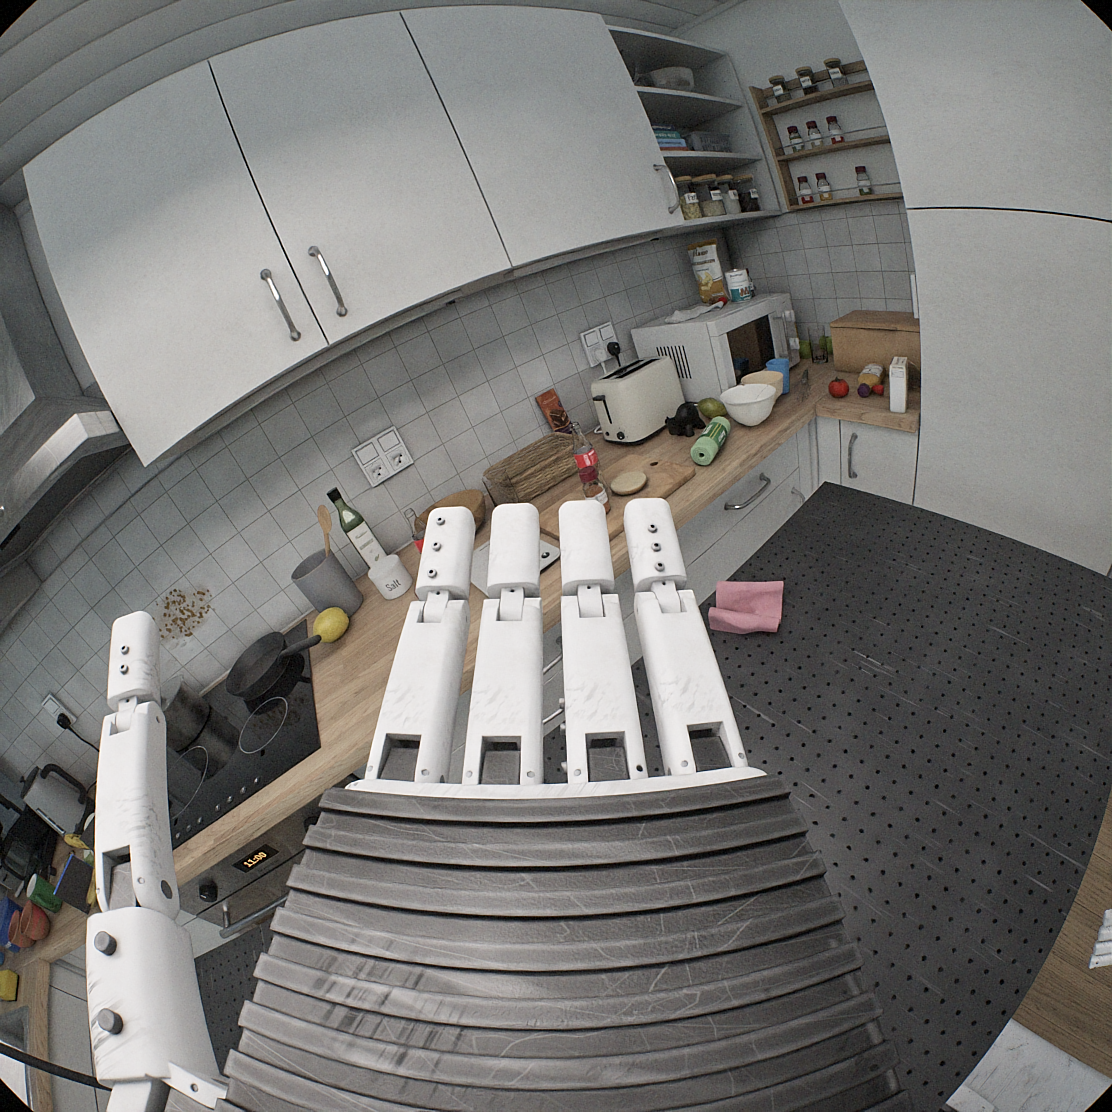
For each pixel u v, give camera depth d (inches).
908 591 22.37
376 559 40.71
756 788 2.14
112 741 2.30
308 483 38.82
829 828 14.72
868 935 10.27
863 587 24.27
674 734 3.04
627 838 2.00
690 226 40.74
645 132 30.00
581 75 24.52
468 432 46.47
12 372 13.22
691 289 56.04
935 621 19.88
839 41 20.26
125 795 1.99
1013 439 24.21
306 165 18.80
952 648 18.09
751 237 52.49
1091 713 10.43
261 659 37.58
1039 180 10.11
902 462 36.31
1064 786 9.34
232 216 17.77
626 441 46.39
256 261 20.06
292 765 24.60
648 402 44.43
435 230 25.60
